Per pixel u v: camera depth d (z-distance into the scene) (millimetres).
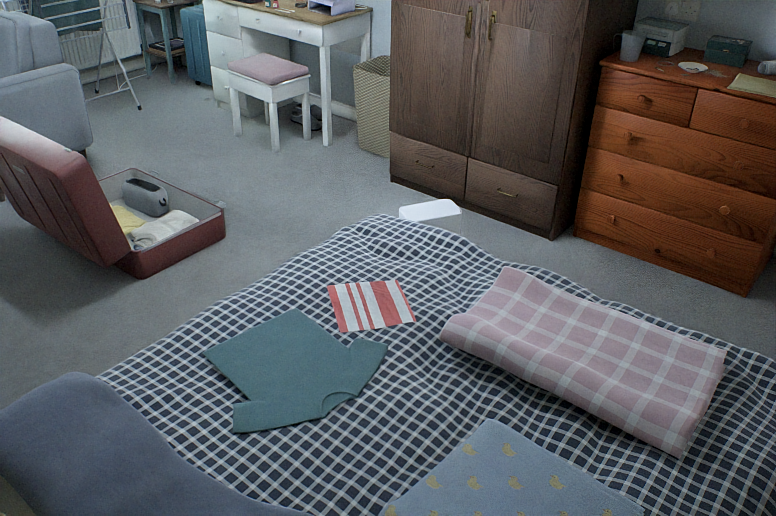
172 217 3387
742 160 2846
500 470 1465
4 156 2877
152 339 2785
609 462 1534
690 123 2912
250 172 4041
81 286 3075
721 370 1761
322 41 4007
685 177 3018
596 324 1847
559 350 1756
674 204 3099
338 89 4708
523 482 1441
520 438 1536
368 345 1816
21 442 1466
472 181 3581
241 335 1839
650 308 3019
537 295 1939
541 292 1943
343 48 4466
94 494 1362
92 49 5049
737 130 2810
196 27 4911
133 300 2997
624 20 3215
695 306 3037
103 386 1612
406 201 3784
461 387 1727
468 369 1790
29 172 2801
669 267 3266
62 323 2858
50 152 2737
